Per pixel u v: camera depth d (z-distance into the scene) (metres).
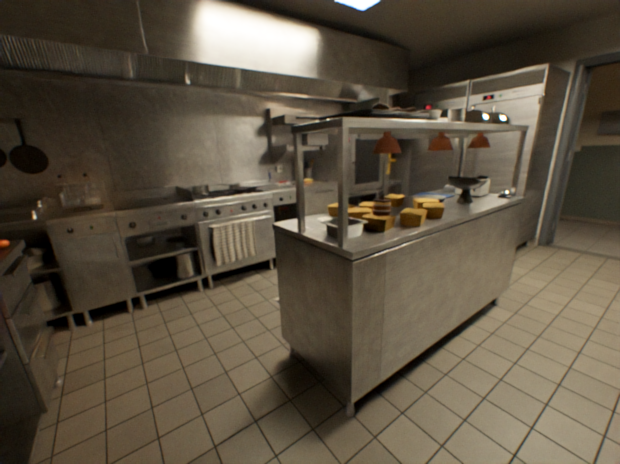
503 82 2.952
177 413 1.452
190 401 1.520
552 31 3.113
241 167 3.432
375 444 1.259
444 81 4.141
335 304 1.245
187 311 2.404
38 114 2.319
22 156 2.289
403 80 3.334
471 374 1.621
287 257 1.523
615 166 4.154
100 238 2.154
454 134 2.047
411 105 4.636
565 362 1.680
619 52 2.750
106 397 1.568
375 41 2.958
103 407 1.505
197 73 2.733
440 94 3.497
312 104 3.827
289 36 2.398
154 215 2.339
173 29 1.909
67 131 2.444
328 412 1.422
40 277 2.314
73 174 2.529
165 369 1.757
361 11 2.506
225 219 2.684
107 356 1.894
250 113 3.353
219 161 3.262
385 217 1.336
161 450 1.273
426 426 1.330
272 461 1.207
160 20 1.857
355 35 2.793
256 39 2.243
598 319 2.068
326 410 1.434
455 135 2.058
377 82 3.099
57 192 2.383
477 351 1.799
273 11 2.441
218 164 3.262
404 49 3.233
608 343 1.821
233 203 2.699
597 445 1.217
